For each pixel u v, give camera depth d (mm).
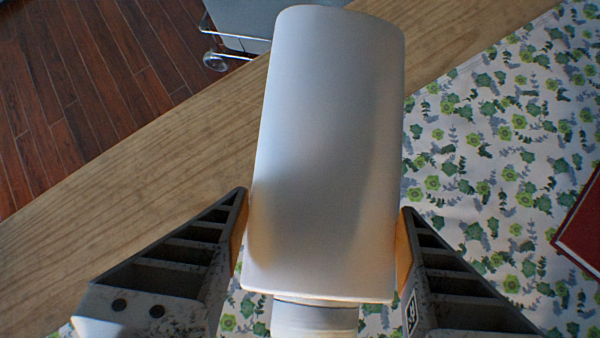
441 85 352
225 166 347
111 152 362
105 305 112
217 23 1038
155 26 1362
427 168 328
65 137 1249
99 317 108
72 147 1234
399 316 293
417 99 349
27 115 1296
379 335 290
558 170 317
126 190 348
